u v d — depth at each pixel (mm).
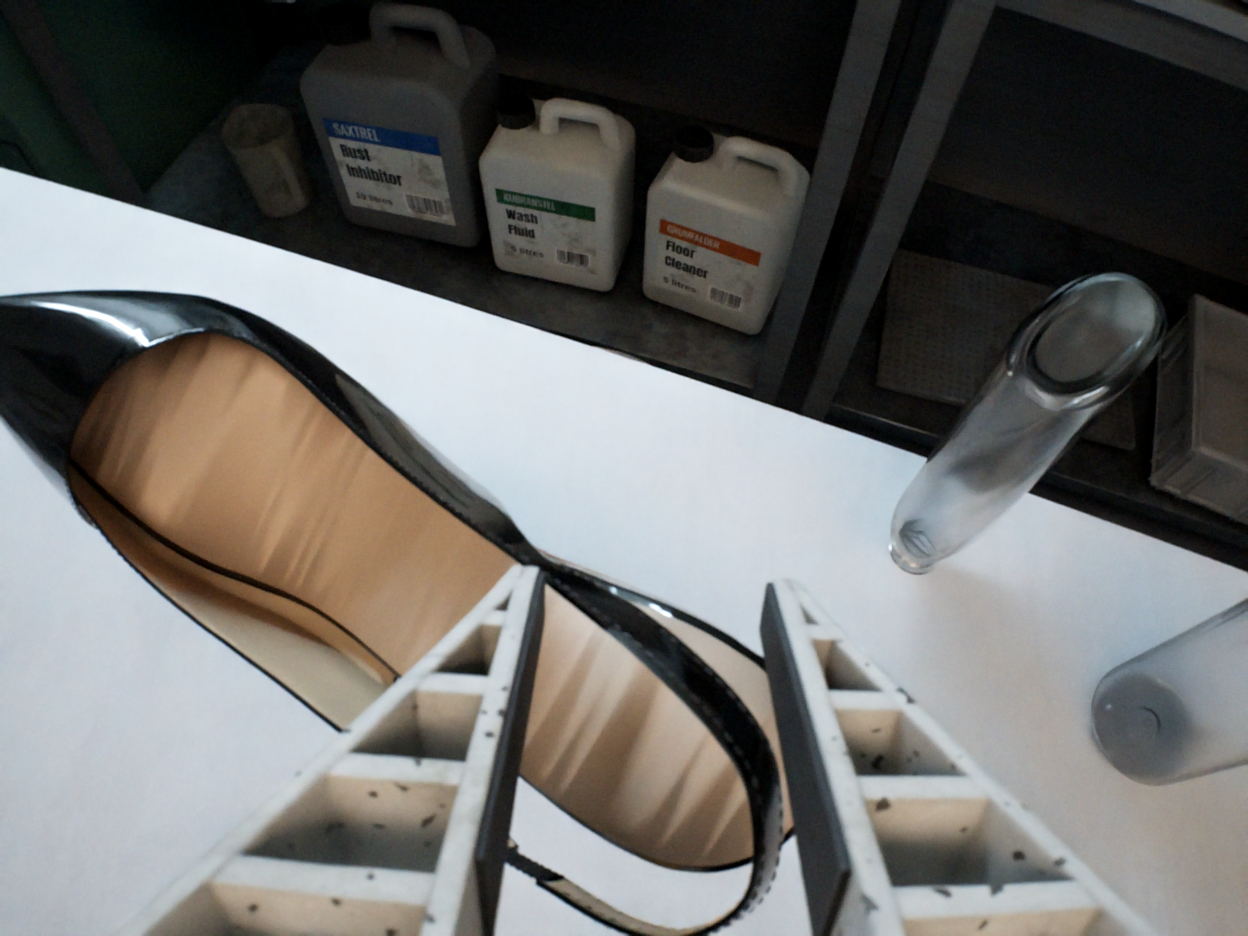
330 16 985
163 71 1282
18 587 444
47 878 367
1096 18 565
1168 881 386
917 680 440
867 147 1365
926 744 91
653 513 485
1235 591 470
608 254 1115
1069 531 488
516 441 505
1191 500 1042
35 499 473
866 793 82
